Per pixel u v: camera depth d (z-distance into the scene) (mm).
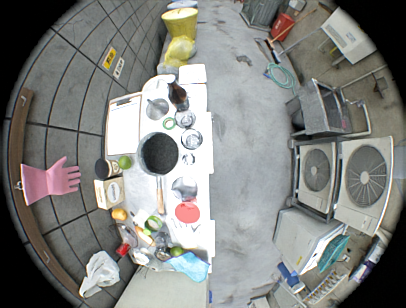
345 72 446
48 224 116
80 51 204
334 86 715
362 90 319
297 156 1244
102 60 405
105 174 436
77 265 146
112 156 578
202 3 1378
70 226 238
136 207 578
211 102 1378
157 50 1205
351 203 411
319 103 739
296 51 1096
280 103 1378
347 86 512
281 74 1378
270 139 1378
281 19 768
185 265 477
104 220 501
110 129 574
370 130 345
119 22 327
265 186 1378
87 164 451
